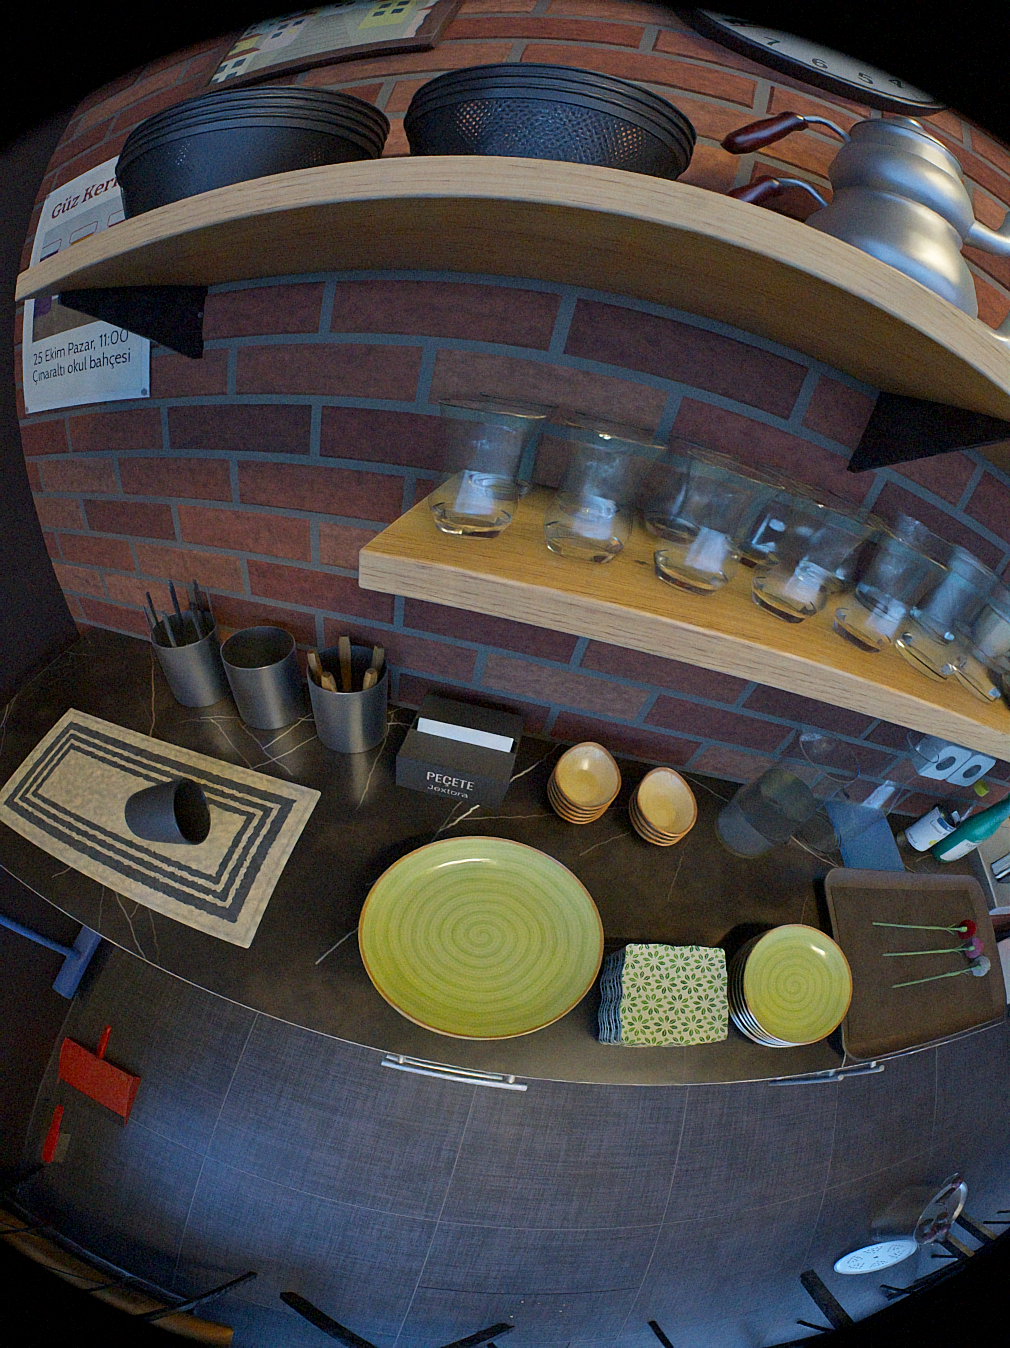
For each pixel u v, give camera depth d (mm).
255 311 314
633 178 93
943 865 608
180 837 417
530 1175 677
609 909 508
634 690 601
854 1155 607
